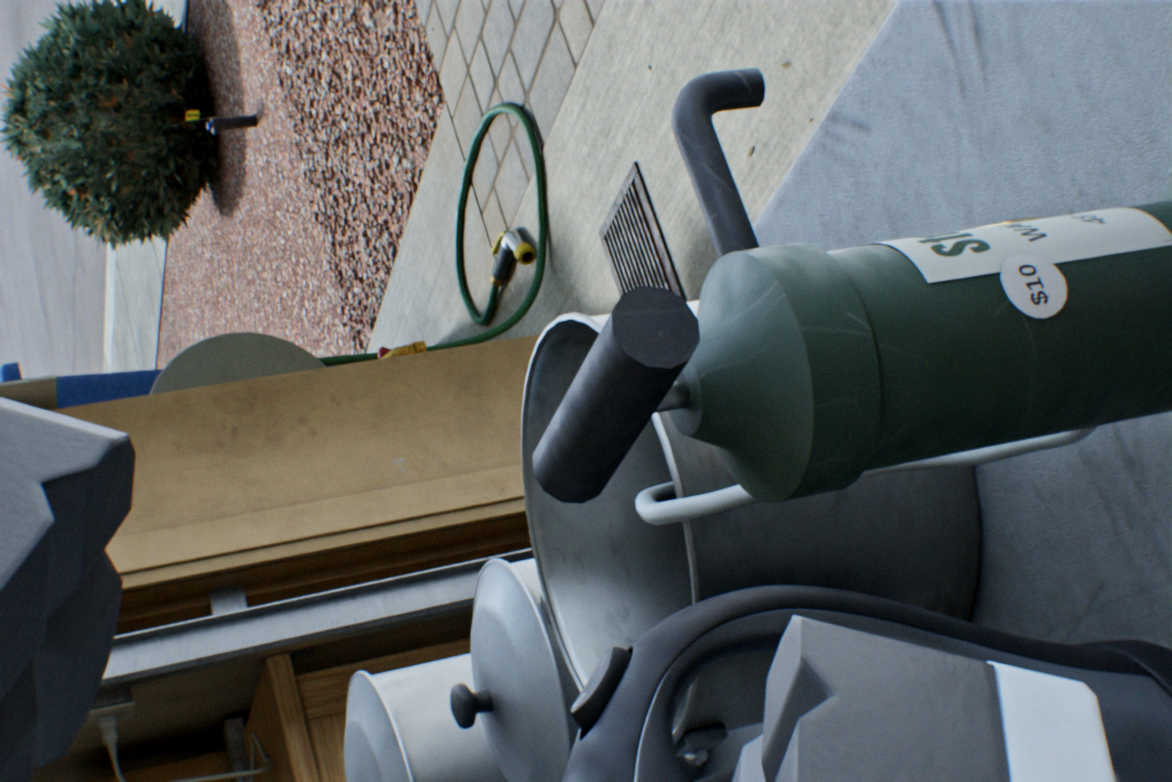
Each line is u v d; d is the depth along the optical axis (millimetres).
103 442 80
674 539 806
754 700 664
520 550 2349
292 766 2279
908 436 442
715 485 628
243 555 2123
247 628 2159
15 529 73
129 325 9636
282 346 2942
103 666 90
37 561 74
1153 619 582
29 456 78
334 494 2194
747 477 452
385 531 2185
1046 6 584
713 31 2444
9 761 77
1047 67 589
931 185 666
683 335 402
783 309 424
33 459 78
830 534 642
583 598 783
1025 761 75
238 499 2157
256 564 2146
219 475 2165
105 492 82
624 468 798
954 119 645
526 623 930
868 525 648
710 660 540
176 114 6065
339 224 4702
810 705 78
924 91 660
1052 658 555
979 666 81
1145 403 473
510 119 3292
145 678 2084
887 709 76
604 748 516
